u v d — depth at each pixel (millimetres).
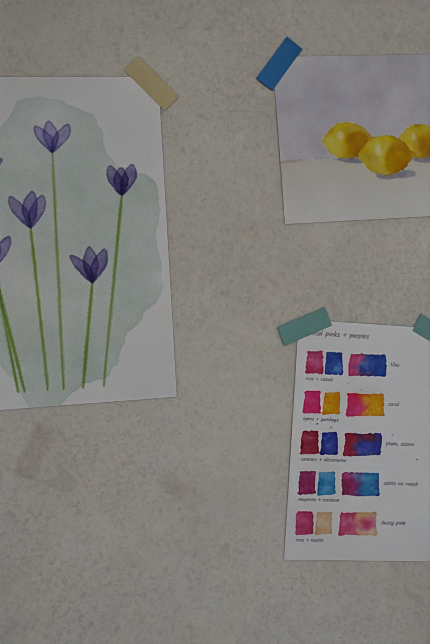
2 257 559
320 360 600
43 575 564
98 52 572
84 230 569
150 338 577
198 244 585
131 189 575
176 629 581
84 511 569
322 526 600
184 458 582
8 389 559
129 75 575
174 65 582
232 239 589
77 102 568
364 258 608
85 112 569
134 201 576
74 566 568
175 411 581
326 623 601
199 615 584
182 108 583
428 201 616
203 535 585
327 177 602
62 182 566
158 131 579
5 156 559
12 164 560
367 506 607
